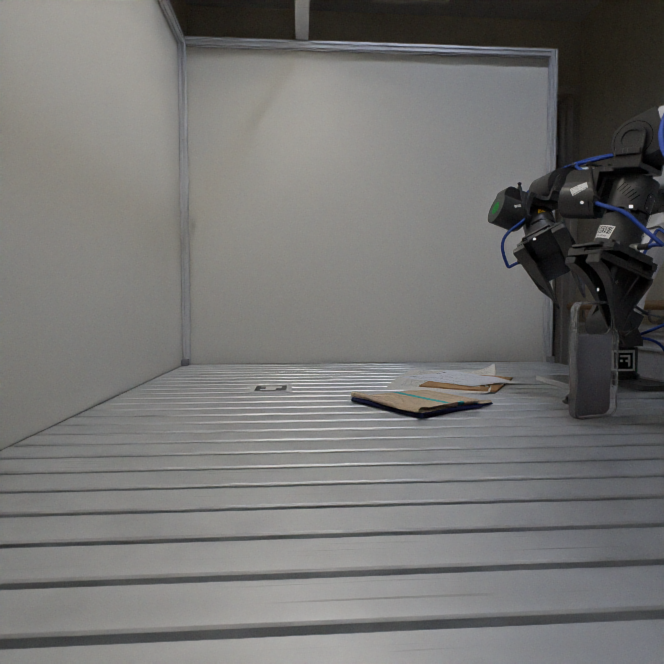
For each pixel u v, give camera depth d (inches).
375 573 11.27
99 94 31.11
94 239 30.25
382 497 15.43
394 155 53.88
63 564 11.40
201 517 13.97
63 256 26.28
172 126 48.92
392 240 54.32
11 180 21.58
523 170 54.92
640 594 10.16
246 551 12.00
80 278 28.30
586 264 26.67
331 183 53.57
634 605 9.78
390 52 53.02
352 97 53.26
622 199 25.81
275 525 13.44
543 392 34.95
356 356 54.69
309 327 54.18
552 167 54.50
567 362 103.43
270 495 15.62
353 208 53.86
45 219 24.44
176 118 50.52
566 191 28.38
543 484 16.56
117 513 14.56
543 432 23.55
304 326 54.14
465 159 54.42
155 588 10.41
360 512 14.30
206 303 53.30
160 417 26.99
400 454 20.01
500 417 26.98
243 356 53.85
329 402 31.27
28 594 10.20
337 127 53.32
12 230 21.64
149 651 8.49
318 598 10.04
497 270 55.28
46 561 11.54
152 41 42.39
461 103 54.09
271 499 15.29
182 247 52.07
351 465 18.81
